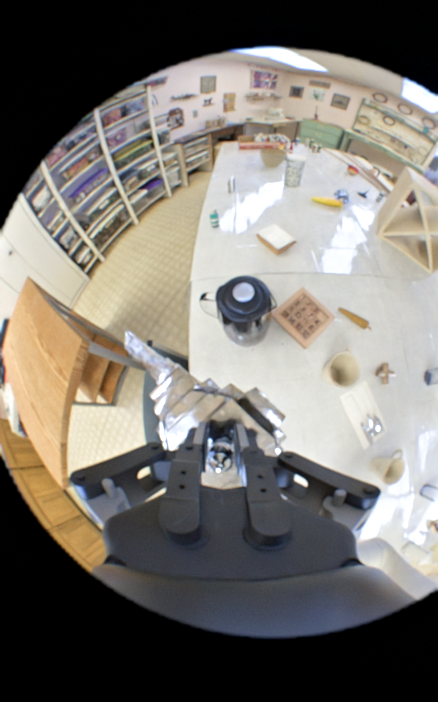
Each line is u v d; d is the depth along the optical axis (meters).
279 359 0.578
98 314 1.266
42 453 0.160
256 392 0.153
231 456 0.118
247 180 0.837
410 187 0.457
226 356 0.564
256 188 0.813
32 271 0.494
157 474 0.070
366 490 0.057
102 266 1.403
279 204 0.781
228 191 0.770
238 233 0.699
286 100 1.502
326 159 1.083
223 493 0.057
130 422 1.085
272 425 0.153
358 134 1.602
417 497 0.466
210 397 0.145
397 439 0.539
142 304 1.339
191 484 0.052
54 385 0.243
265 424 0.152
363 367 0.598
